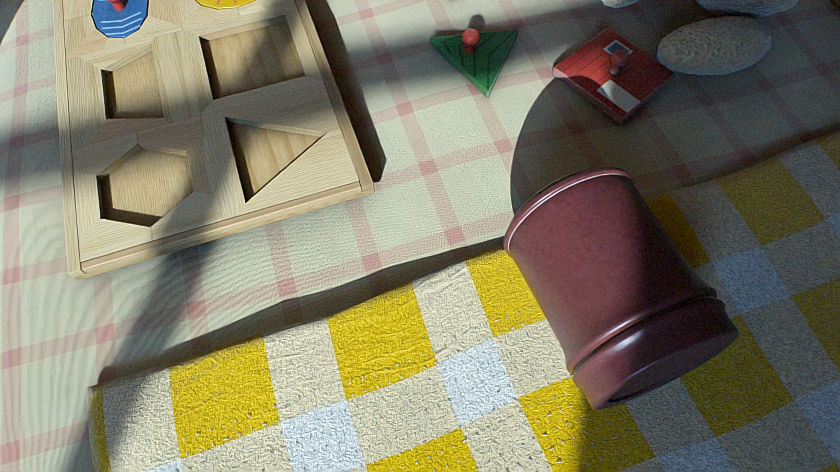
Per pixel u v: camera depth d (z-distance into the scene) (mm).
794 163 428
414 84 472
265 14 485
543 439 335
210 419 338
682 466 329
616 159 435
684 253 392
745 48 438
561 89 467
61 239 404
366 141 450
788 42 501
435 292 377
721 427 339
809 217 407
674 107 465
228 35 483
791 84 480
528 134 444
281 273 400
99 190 406
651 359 266
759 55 448
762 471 327
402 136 449
